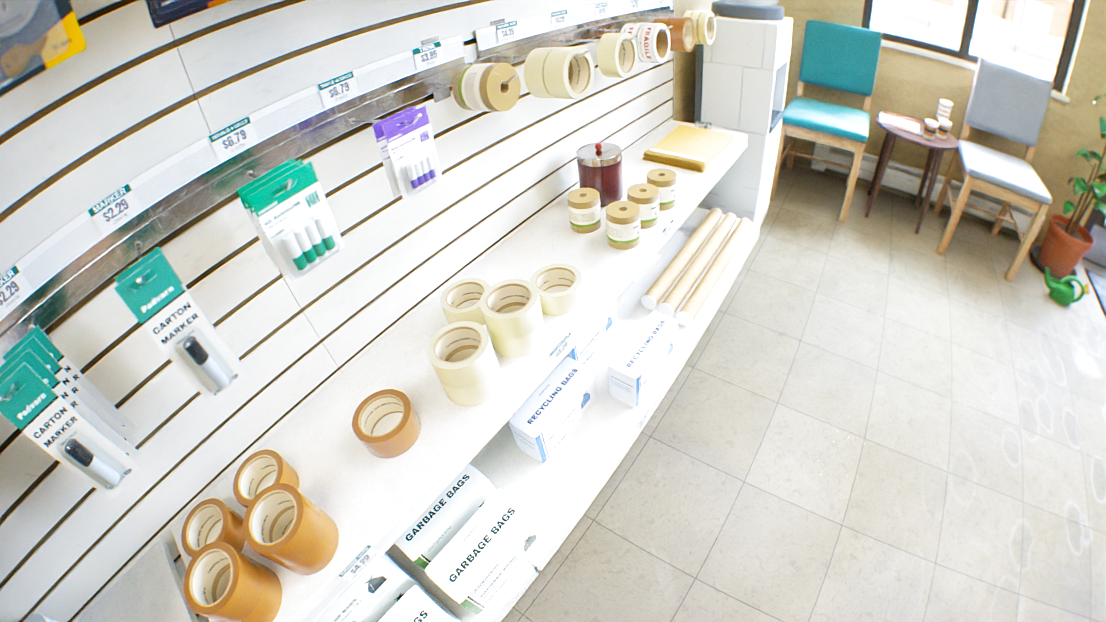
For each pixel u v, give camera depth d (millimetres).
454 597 657
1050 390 1050
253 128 492
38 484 309
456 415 678
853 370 1307
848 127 1734
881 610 742
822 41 1881
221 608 348
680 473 1132
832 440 1130
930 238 1819
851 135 1709
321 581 468
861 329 1438
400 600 651
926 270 1640
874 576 811
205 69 411
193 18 369
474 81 622
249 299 583
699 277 1451
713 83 1548
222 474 588
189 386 513
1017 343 1243
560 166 1158
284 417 682
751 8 1298
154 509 478
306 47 526
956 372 1214
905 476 991
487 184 957
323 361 724
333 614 557
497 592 760
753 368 1377
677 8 1414
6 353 237
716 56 1473
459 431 654
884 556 842
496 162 938
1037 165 1512
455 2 693
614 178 1085
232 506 549
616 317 1288
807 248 1842
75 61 267
